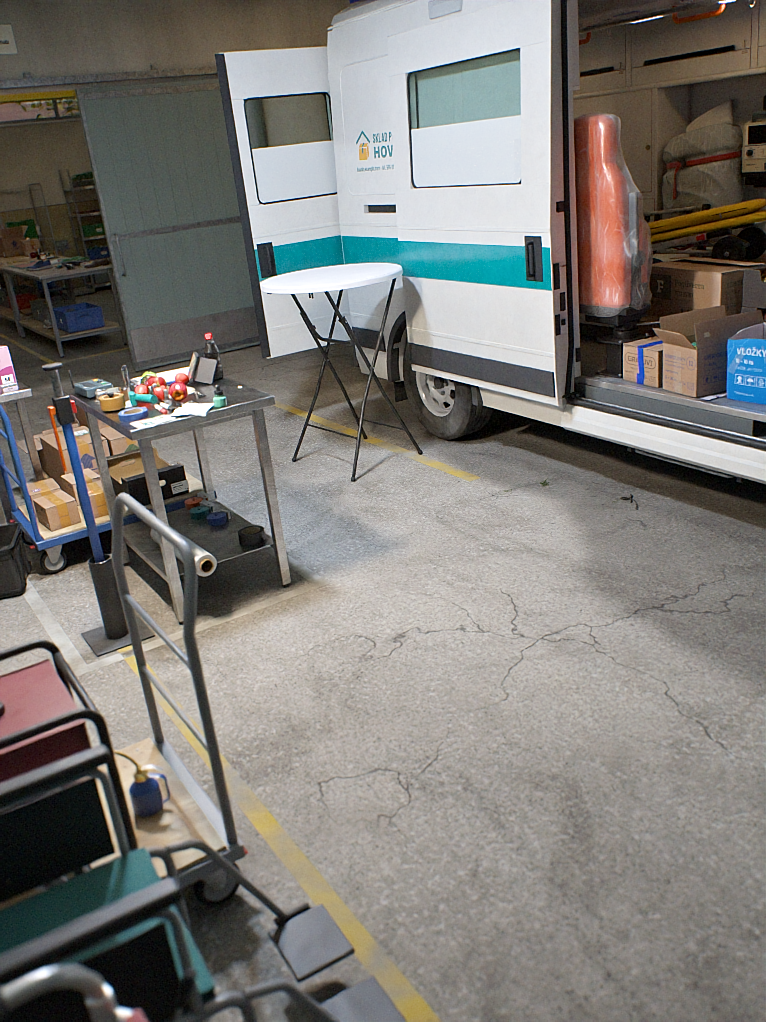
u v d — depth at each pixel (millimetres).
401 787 2704
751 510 4260
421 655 3382
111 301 13755
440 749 2851
